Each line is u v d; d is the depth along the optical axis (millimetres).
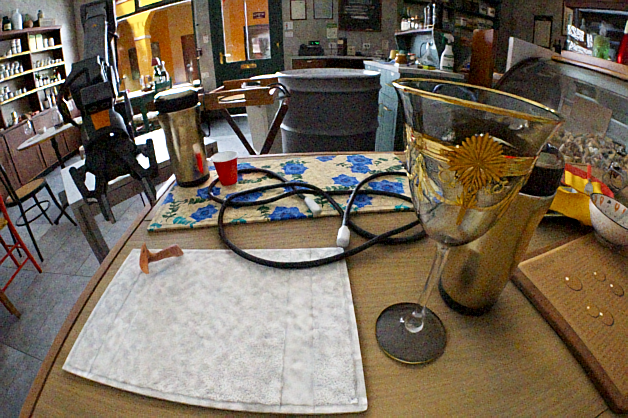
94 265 1368
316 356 218
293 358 216
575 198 346
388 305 266
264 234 370
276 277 298
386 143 1958
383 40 3747
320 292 279
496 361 199
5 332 841
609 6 1132
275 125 1032
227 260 321
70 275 1280
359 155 593
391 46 3805
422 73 1521
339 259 315
